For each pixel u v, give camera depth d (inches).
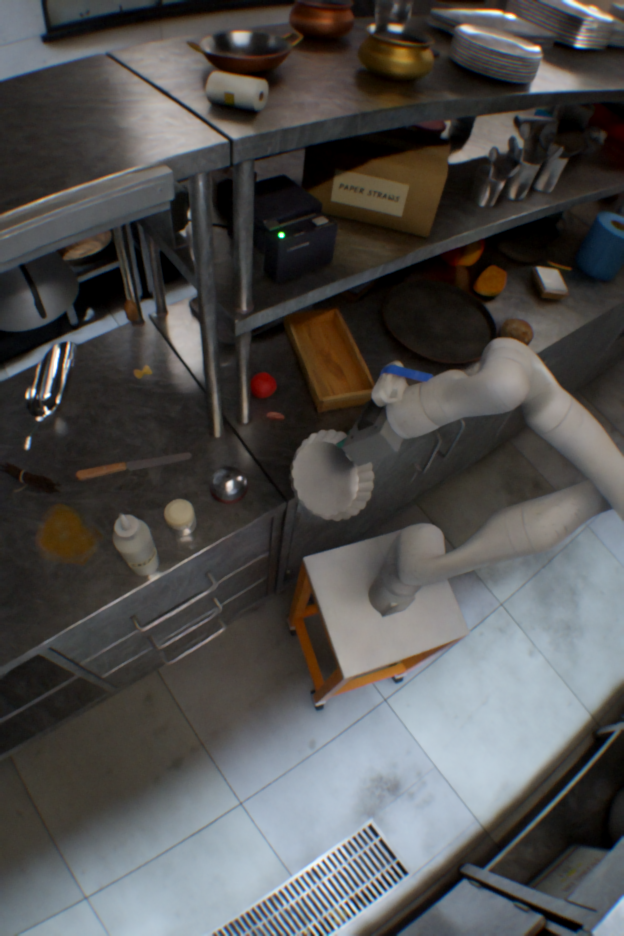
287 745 65.09
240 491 44.56
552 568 80.86
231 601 59.85
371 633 46.91
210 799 60.75
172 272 108.83
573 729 67.90
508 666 72.37
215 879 55.66
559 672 72.22
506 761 65.38
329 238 38.13
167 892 54.24
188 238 41.39
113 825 57.78
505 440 86.00
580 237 72.81
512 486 88.19
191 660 69.75
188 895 54.31
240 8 88.85
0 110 26.72
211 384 41.78
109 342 53.53
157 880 54.88
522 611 76.85
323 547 66.21
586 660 73.32
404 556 38.01
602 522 85.98
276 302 38.07
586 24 44.75
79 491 44.62
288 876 56.55
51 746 61.86
